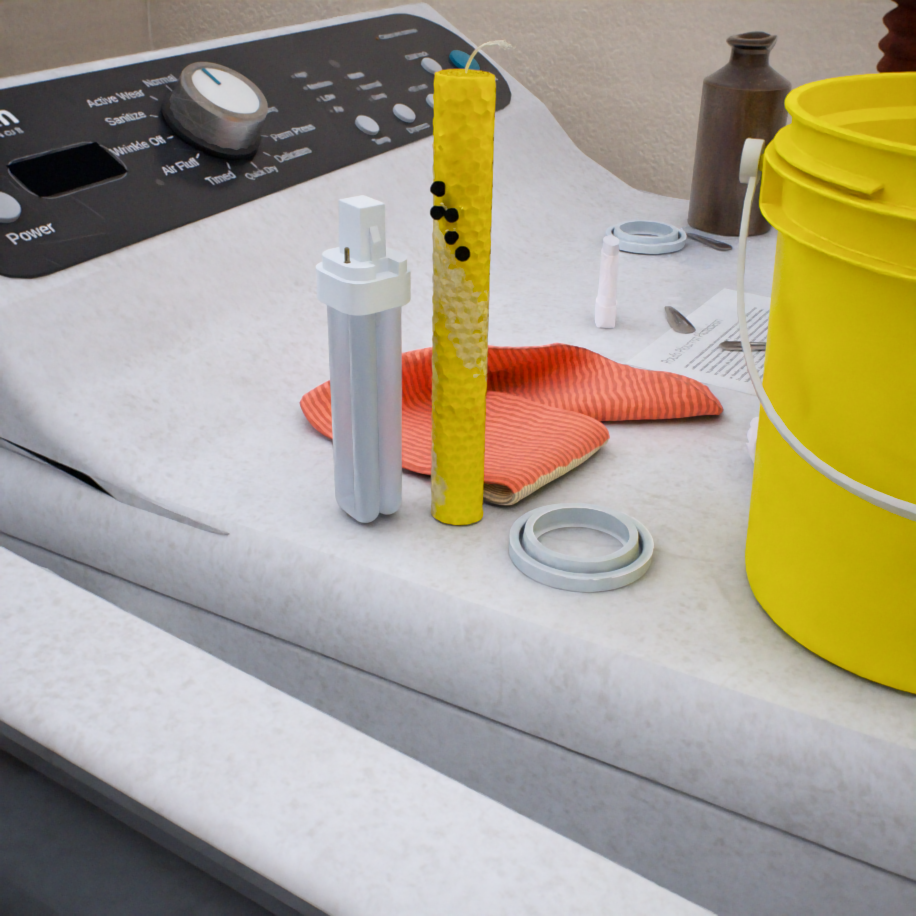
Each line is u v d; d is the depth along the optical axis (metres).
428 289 0.790
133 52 1.430
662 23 1.129
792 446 0.398
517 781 0.491
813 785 0.414
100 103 0.727
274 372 0.659
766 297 0.817
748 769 0.426
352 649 0.508
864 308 0.379
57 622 0.388
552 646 0.462
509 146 0.990
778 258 0.429
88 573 0.586
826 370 0.401
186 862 0.342
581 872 0.323
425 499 0.557
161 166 0.716
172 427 0.593
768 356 0.447
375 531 0.530
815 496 0.423
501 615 0.475
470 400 0.506
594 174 1.046
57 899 0.327
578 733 0.461
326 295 0.484
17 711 0.354
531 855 0.327
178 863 0.342
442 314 0.489
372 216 0.470
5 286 0.589
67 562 0.592
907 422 0.382
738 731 0.427
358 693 0.519
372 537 0.525
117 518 0.559
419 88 0.960
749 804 0.432
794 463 0.430
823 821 0.418
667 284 0.840
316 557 0.514
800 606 0.446
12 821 0.348
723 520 0.543
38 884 0.330
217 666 0.378
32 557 0.605
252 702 0.366
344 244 0.481
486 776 0.499
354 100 0.892
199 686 0.369
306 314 0.711
